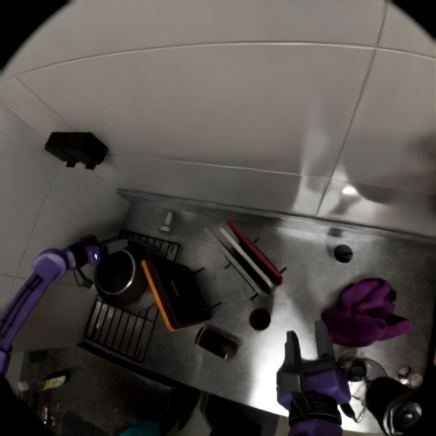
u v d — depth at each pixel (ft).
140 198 3.033
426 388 2.437
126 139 1.805
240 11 0.743
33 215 2.070
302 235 2.742
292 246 2.727
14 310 1.531
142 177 2.515
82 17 0.837
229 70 1.005
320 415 0.874
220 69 1.010
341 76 0.894
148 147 1.853
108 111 1.491
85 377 2.726
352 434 4.078
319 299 2.501
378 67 0.807
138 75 1.138
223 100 1.193
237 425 3.728
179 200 2.829
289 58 0.881
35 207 2.078
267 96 1.100
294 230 2.778
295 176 1.755
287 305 2.547
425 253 2.406
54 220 2.301
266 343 2.472
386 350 2.214
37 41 0.967
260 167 1.749
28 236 2.050
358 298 2.309
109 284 2.506
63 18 0.836
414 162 1.251
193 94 1.197
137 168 2.309
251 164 1.739
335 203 2.022
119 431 2.450
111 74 1.161
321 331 1.231
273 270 1.832
